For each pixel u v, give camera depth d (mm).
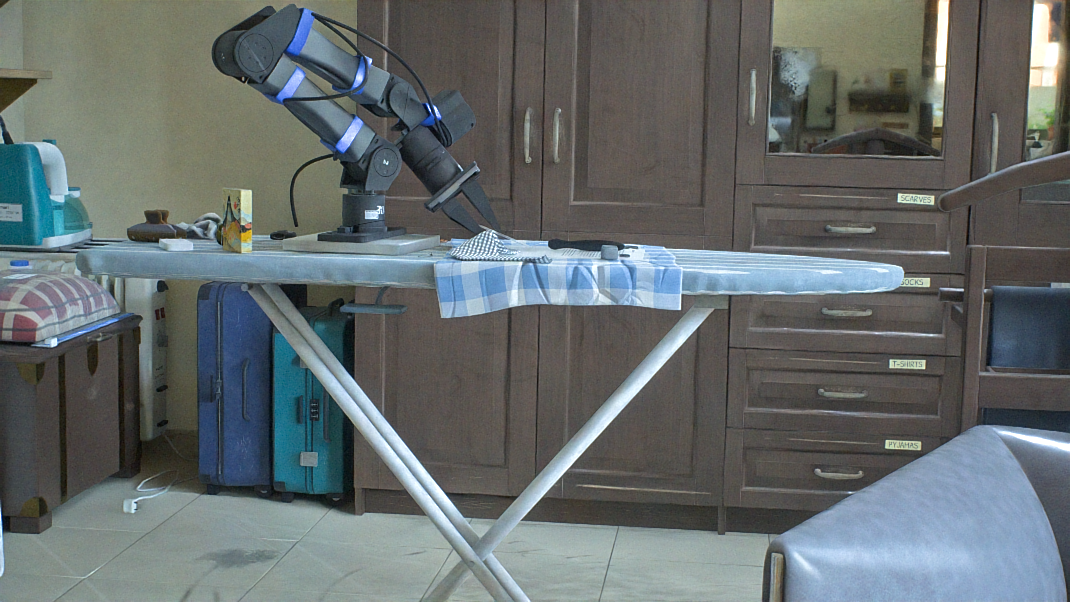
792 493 4017
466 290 2106
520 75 3973
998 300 2369
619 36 3930
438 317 4078
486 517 4187
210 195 4778
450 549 3892
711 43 3903
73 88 4791
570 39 3945
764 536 4074
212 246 2310
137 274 2188
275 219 4761
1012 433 1932
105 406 4341
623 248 2330
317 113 2221
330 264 2145
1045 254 2223
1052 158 2200
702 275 2104
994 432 1941
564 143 3980
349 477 4319
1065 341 2361
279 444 4255
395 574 3674
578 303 2089
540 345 4052
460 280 2104
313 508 4261
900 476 1669
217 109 4742
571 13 3937
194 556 3783
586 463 4081
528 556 3845
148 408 4670
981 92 3835
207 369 4295
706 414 4020
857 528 1496
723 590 3603
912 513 1582
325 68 2229
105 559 3743
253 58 2144
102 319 4403
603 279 2089
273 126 4726
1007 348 2373
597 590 3583
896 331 3941
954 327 3913
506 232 4027
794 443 4000
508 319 4062
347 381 2382
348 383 2382
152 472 4636
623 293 2087
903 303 3925
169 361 4860
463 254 2199
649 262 2195
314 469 4247
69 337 4054
